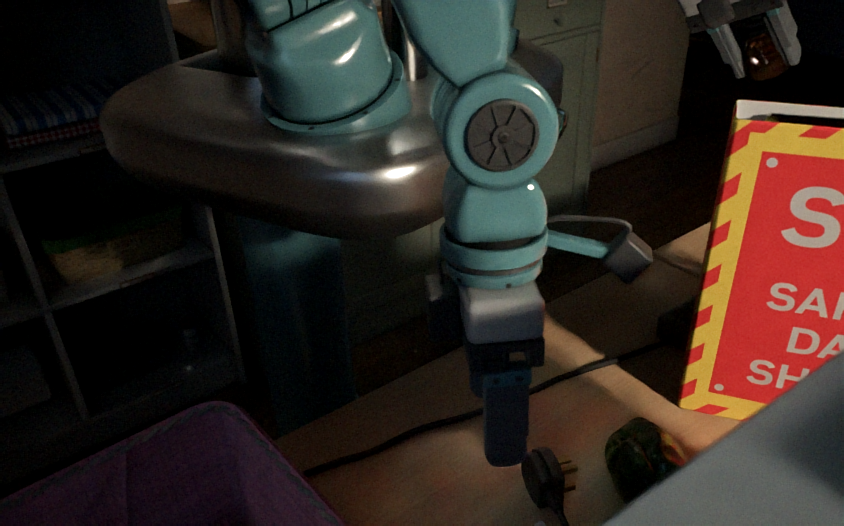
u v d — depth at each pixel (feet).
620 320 2.895
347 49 2.200
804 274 2.072
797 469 0.707
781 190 1.977
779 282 2.110
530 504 2.124
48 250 5.022
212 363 6.093
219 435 1.983
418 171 2.271
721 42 2.583
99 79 5.350
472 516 2.092
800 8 13.744
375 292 6.632
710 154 10.418
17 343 6.119
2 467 5.353
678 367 2.639
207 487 2.021
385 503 2.139
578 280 7.646
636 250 1.482
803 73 13.538
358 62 2.225
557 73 3.047
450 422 2.402
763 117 2.061
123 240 5.301
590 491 2.161
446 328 1.568
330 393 4.013
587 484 2.184
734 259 2.122
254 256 3.466
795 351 2.201
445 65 1.266
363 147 2.257
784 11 2.446
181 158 2.497
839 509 0.666
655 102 10.332
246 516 2.049
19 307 5.014
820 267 2.046
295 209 2.340
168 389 5.871
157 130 2.528
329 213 2.296
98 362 5.827
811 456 0.721
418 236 6.705
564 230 8.017
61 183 5.815
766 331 2.201
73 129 4.821
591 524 2.060
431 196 2.342
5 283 4.981
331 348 3.906
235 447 1.978
